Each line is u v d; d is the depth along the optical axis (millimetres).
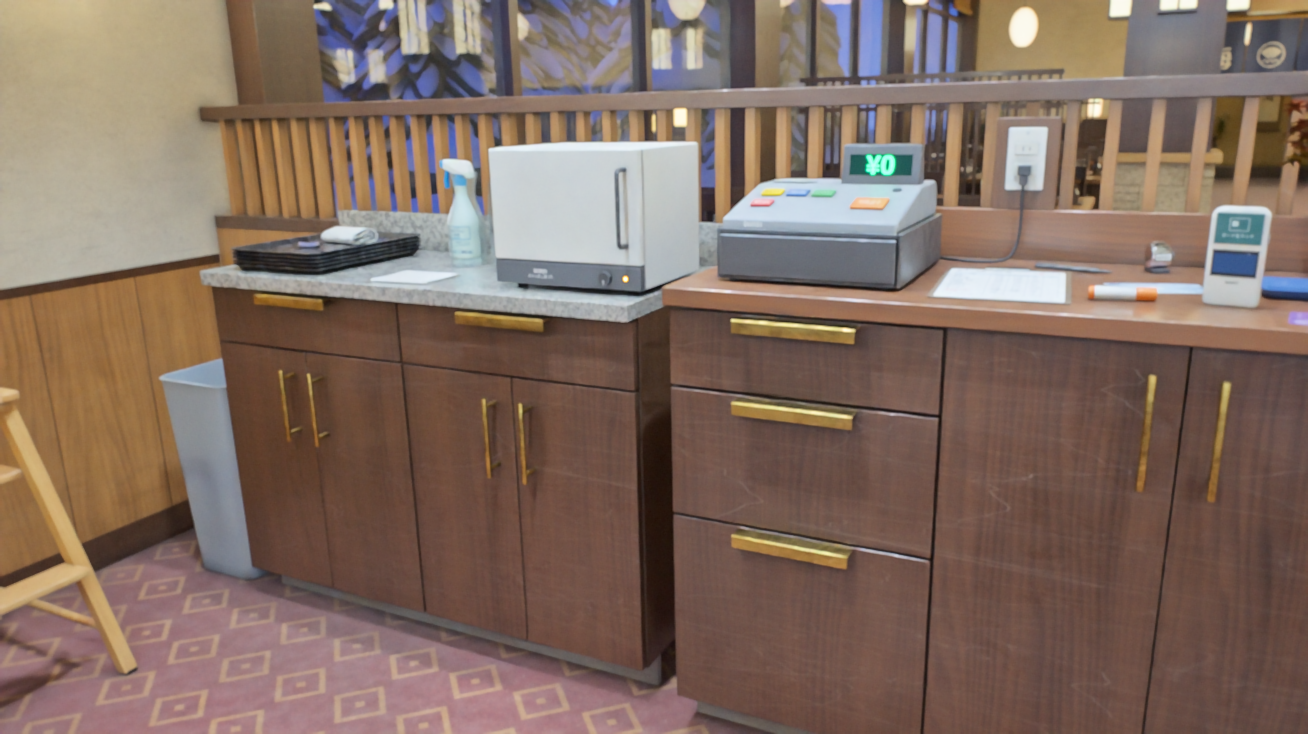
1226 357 1375
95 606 2198
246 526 2555
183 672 2257
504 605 2200
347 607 2540
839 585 1744
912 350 1578
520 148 1962
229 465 2588
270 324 2325
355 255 2347
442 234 2593
